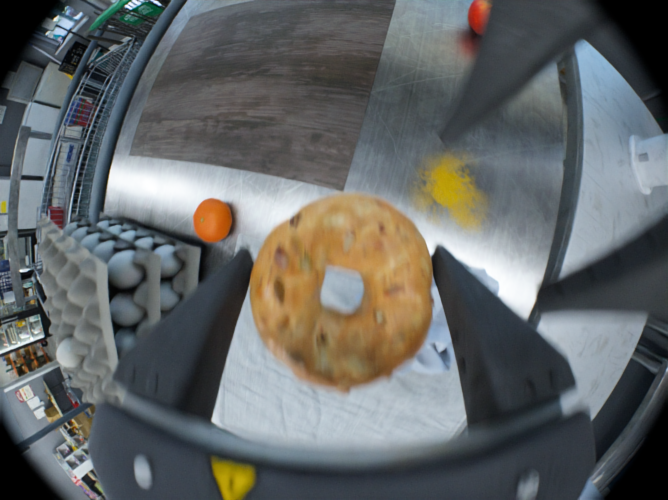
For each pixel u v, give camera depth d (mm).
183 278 270
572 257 220
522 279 224
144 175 301
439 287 91
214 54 257
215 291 80
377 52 221
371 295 100
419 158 233
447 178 229
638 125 131
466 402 56
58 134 410
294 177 257
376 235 92
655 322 236
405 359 90
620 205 183
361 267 98
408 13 204
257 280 93
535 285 220
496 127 210
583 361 222
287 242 88
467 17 187
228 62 254
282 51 240
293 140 252
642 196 158
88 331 153
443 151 227
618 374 195
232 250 282
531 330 54
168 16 291
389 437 275
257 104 255
